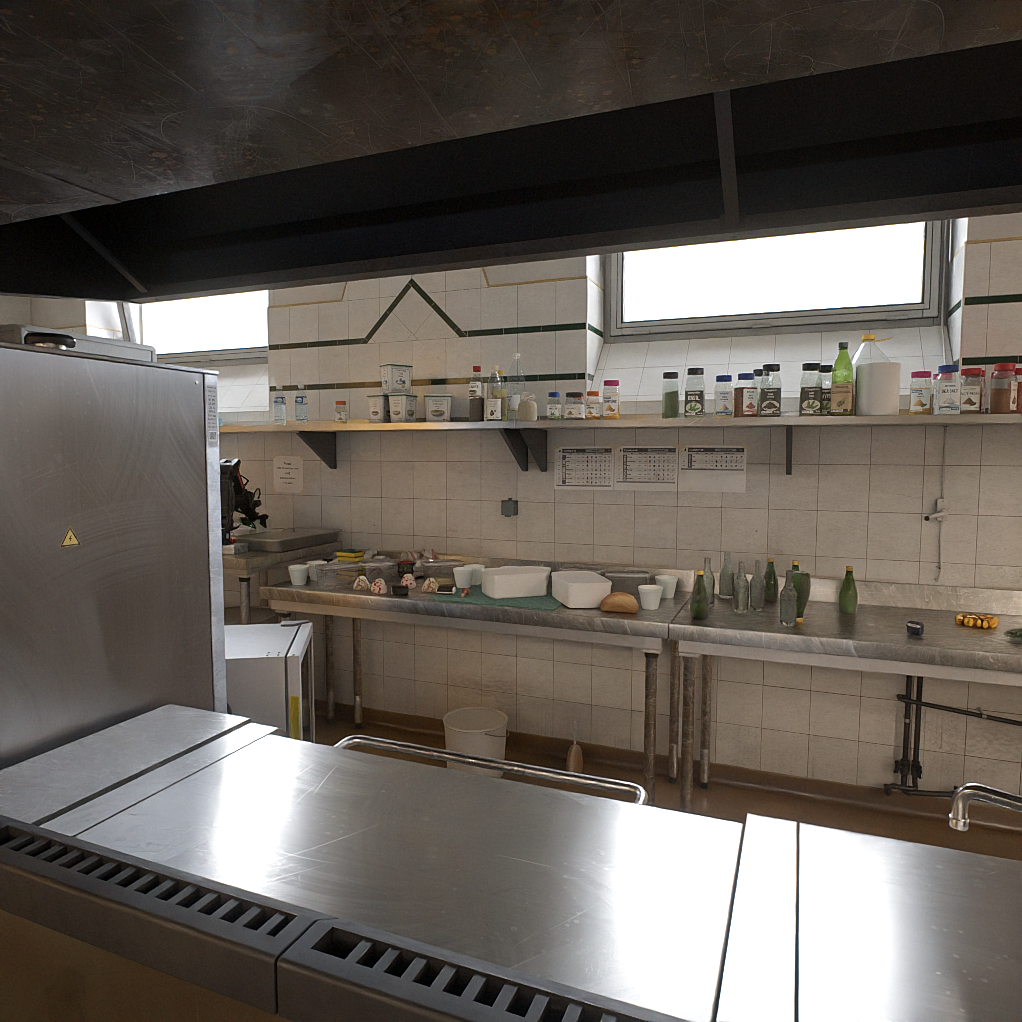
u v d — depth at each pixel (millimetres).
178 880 626
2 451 1434
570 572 3159
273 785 1361
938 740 2966
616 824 1221
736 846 1151
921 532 2938
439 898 1016
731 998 827
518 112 822
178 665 1867
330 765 1449
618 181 1920
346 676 4084
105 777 1389
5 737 1455
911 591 2931
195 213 2401
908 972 867
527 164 1964
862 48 686
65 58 703
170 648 1841
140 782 1369
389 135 882
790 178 1760
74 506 1583
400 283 3776
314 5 620
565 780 1396
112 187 1053
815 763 3157
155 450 1780
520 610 2864
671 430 3295
